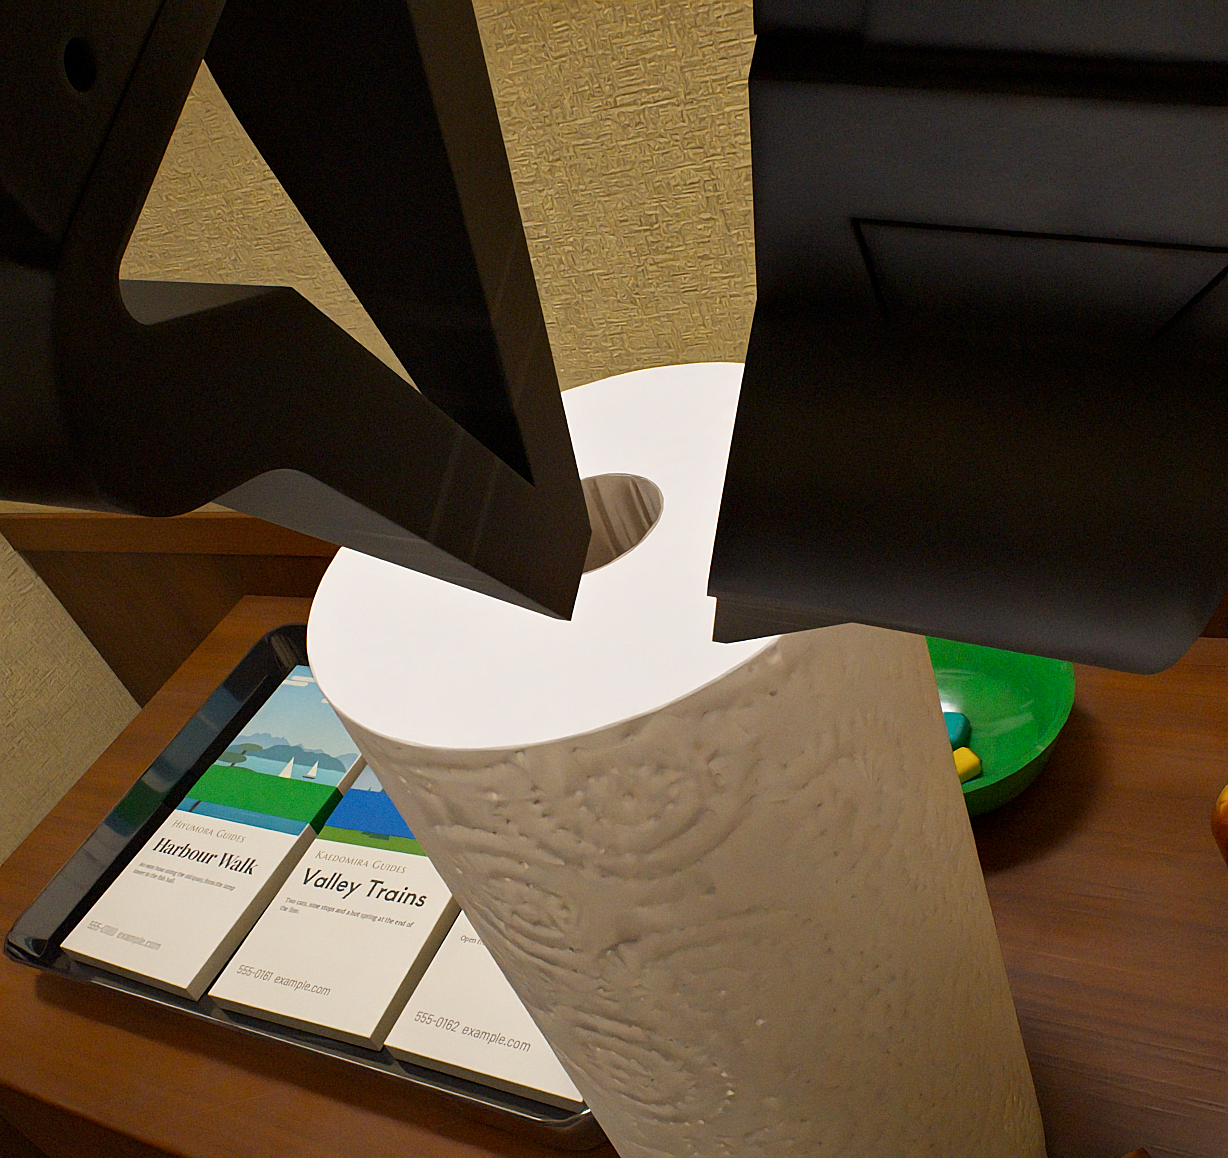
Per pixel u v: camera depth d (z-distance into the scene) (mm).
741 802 242
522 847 250
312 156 91
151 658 1027
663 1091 303
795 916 264
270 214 640
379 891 591
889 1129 317
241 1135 528
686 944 263
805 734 242
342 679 265
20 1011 634
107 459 58
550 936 271
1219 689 537
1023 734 532
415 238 94
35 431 56
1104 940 465
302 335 72
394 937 565
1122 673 562
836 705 245
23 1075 598
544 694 238
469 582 109
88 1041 601
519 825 245
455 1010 521
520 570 110
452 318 99
